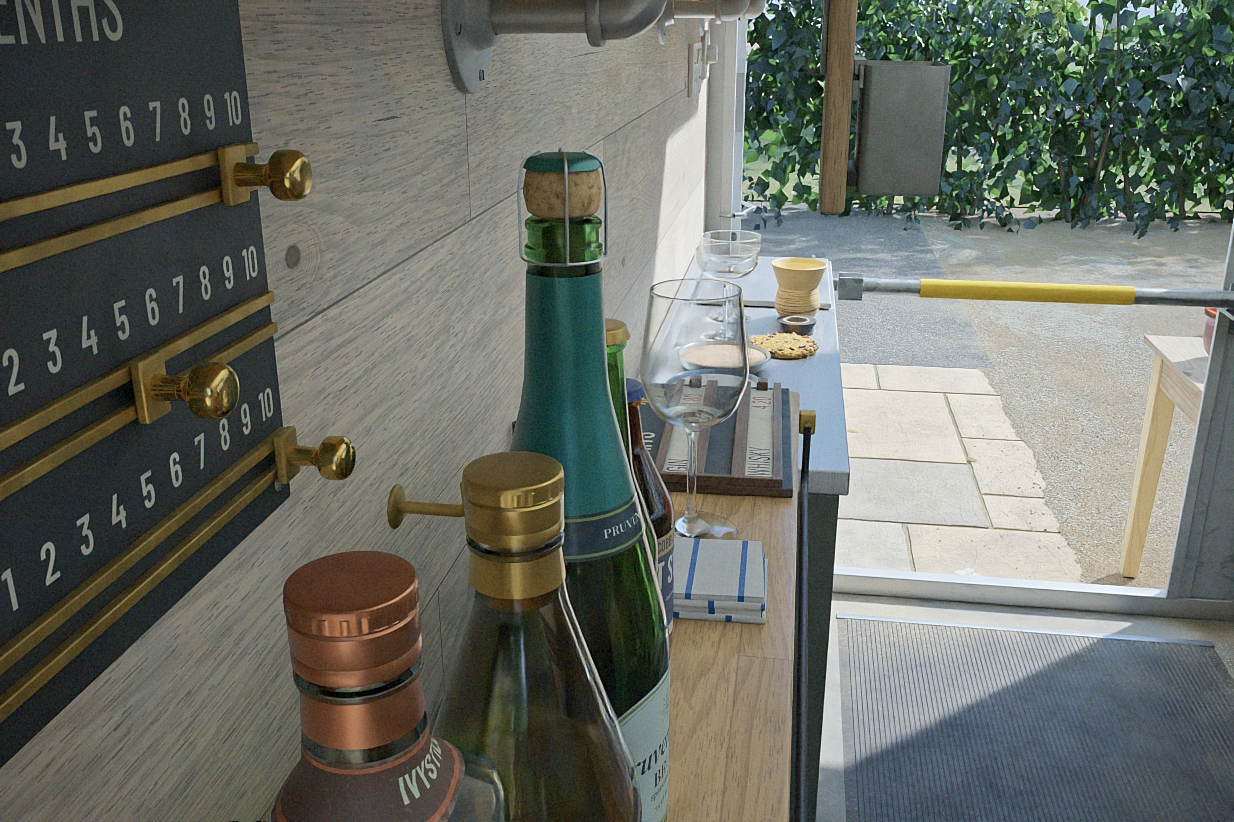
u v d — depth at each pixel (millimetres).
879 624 2406
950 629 2385
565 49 880
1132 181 9610
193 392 295
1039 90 9042
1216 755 1969
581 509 436
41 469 265
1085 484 4258
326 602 261
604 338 436
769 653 687
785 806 554
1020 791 1885
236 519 369
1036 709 2109
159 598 325
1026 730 2045
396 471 547
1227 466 2304
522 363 793
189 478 339
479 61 628
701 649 692
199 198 329
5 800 276
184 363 332
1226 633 2365
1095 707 2111
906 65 674
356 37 469
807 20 9068
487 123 673
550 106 838
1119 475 4337
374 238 502
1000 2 9225
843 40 610
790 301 1783
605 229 427
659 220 1537
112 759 321
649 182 1414
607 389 441
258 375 380
